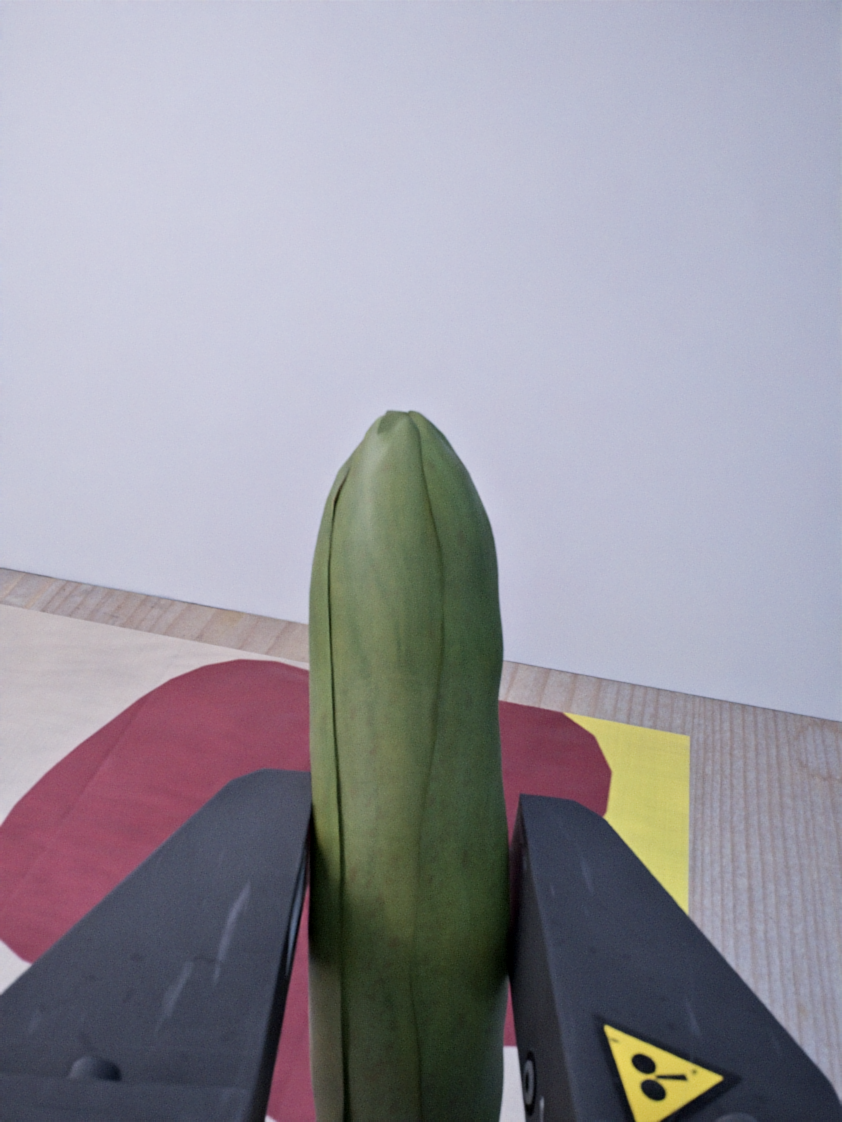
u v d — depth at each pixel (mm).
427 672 144
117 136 520
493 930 149
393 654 144
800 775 595
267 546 668
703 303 494
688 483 558
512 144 472
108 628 693
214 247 544
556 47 442
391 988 144
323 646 151
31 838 539
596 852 153
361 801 145
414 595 144
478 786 149
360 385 574
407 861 144
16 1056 104
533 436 565
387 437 153
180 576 707
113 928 124
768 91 431
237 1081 104
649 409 536
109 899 130
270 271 544
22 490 696
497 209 492
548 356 533
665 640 630
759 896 521
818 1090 113
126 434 641
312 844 153
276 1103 425
